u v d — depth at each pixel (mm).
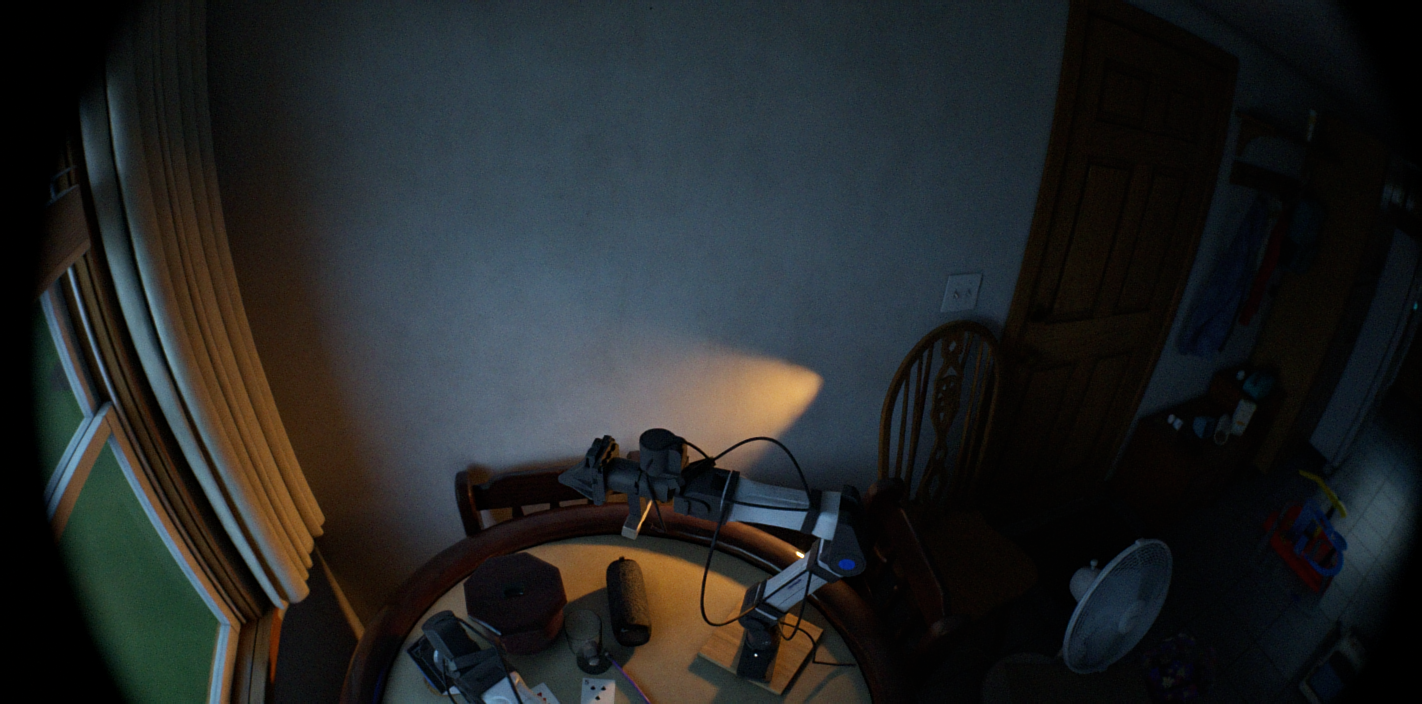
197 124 738
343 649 1440
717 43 1158
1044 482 2433
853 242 1507
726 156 1296
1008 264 1709
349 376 1260
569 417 1514
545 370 1426
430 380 1339
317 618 1322
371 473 1407
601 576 1344
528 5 1002
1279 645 1774
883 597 2206
